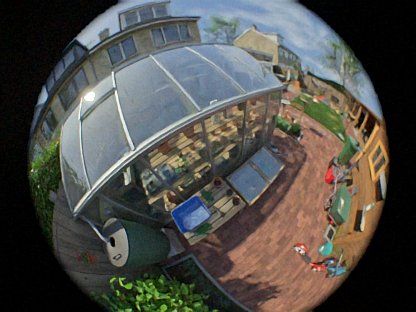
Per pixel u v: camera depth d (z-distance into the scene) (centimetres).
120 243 51.3
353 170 89.2
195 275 104.1
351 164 126.9
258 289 67.8
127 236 57.5
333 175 121.1
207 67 489.8
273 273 82.0
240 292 71.9
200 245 141.5
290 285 48.3
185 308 24.3
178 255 131.7
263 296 52.7
